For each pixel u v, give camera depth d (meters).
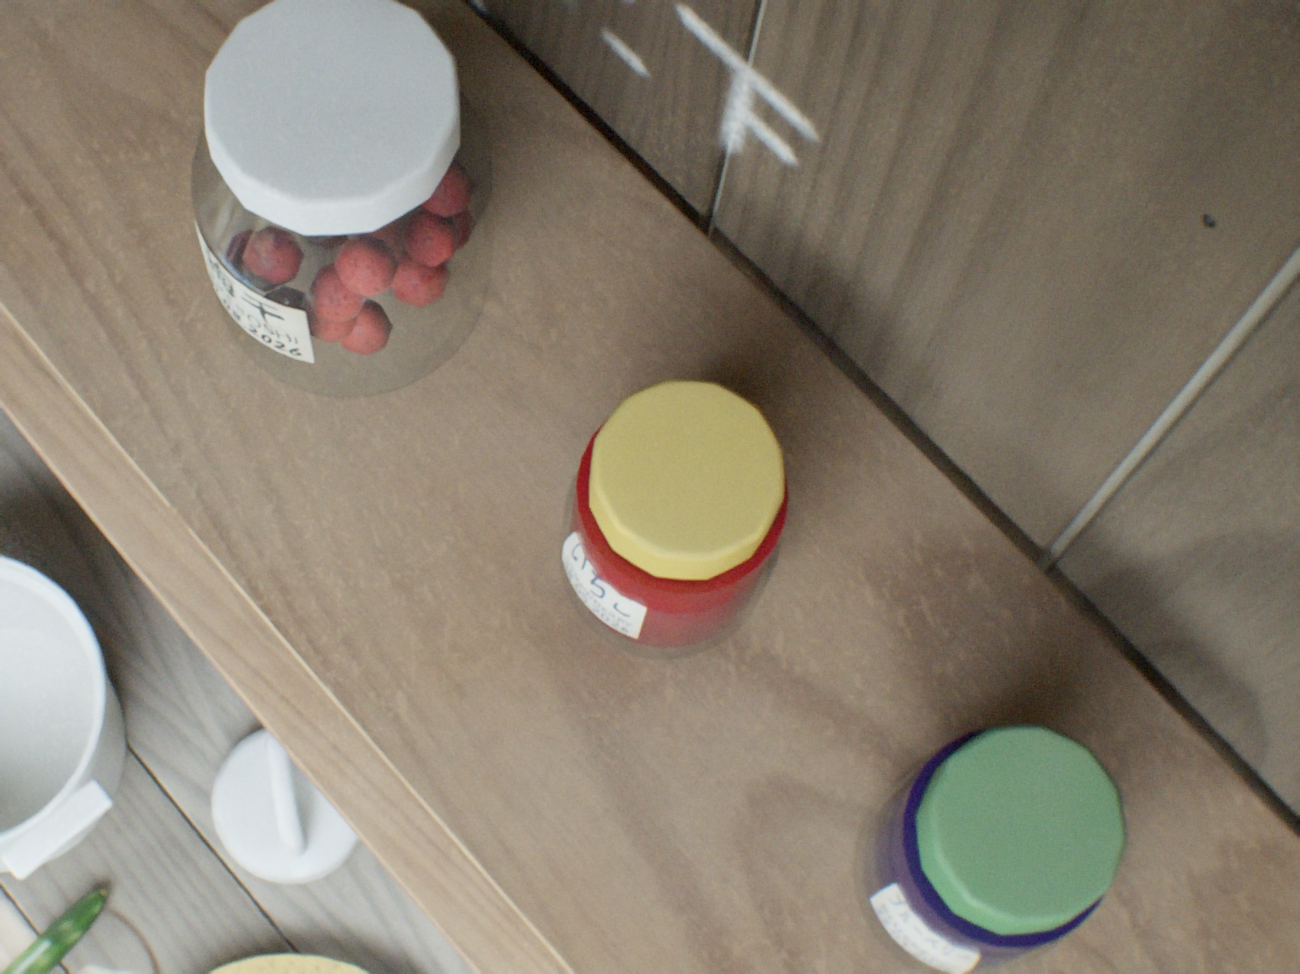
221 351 0.781
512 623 0.736
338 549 0.748
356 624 0.737
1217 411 0.587
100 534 1.638
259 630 1.088
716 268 0.791
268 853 1.497
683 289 0.788
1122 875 0.693
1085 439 0.667
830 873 0.697
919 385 0.746
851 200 0.697
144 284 0.793
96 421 0.772
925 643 0.729
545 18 0.806
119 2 0.846
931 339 0.715
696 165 0.780
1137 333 0.599
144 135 0.820
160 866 1.531
